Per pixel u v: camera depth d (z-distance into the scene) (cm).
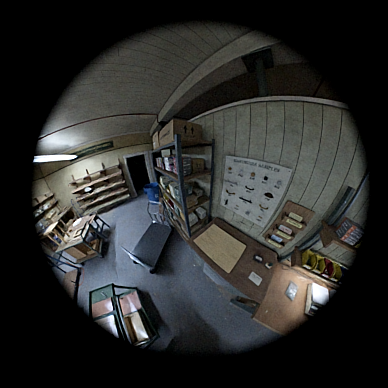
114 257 83.0
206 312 35.3
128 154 245.9
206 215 126.6
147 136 276.0
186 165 70.4
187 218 85.5
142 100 77.5
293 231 36.5
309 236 24.2
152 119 173.9
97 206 167.1
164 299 48.5
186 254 132.9
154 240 130.1
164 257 121.0
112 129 129.2
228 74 31.2
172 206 145.1
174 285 74.1
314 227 21.6
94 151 130.9
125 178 271.4
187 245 152.5
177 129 56.6
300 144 23.5
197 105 134.8
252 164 55.5
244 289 28.6
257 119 38.6
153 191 260.1
